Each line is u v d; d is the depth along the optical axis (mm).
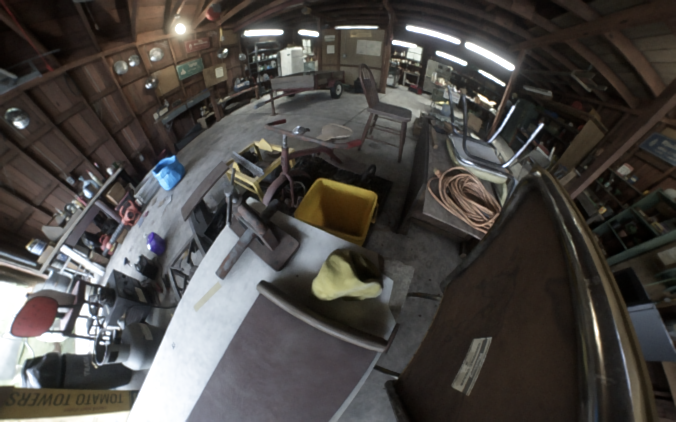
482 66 2580
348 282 317
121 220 656
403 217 928
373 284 346
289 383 209
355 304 367
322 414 152
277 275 404
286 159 712
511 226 148
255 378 201
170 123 1635
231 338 271
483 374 53
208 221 831
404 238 982
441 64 3457
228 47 1667
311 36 3484
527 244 96
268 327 303
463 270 298
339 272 331
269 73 3473
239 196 345
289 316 327
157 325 403
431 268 858
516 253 115
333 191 772
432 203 571
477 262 245
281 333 298
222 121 2455
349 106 2404
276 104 2662
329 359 264
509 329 65
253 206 539
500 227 173
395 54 4078
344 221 920
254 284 382
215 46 1387
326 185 758
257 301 341
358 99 2751
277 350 267
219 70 1944
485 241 213
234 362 217
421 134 1321
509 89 1142
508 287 105
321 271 333
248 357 238
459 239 925
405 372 229
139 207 996
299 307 316
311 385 212
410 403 106
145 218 962
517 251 114
